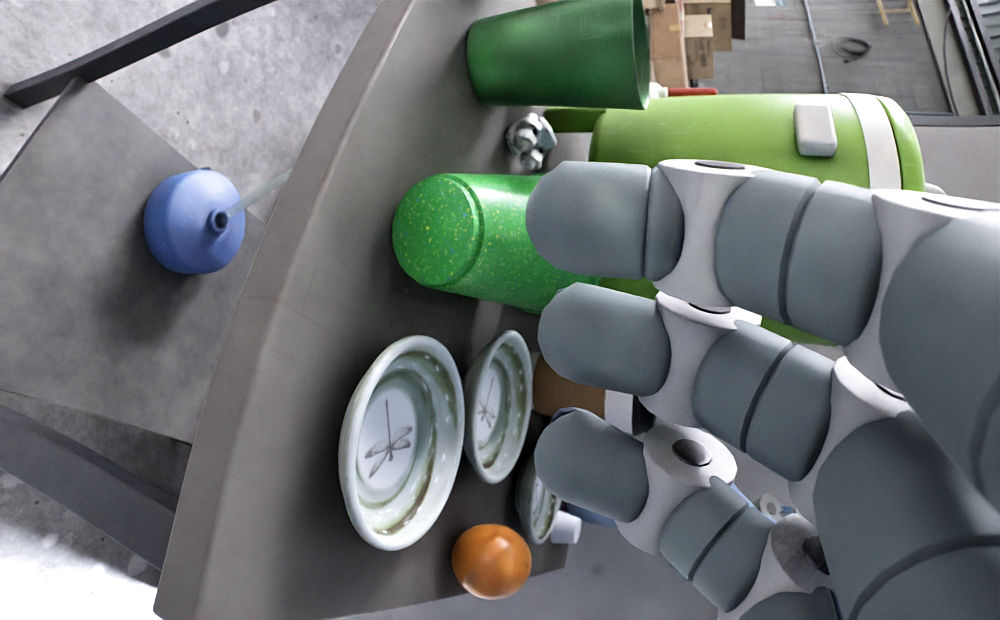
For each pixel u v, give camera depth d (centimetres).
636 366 11.1
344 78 21.7
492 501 36.9
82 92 51.2
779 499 60.3
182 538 14.6
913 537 5.1
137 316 62.1
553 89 28.1
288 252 18.0
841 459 7.2
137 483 19.0
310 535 18.8
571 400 37.0
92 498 18.2
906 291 5.2
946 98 445.9
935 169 69.3
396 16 22.7
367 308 22.1
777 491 60.8
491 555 28.2
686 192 8.7
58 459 20.1
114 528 17.1
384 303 23.3
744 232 7.8
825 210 6.9
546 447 12.4
